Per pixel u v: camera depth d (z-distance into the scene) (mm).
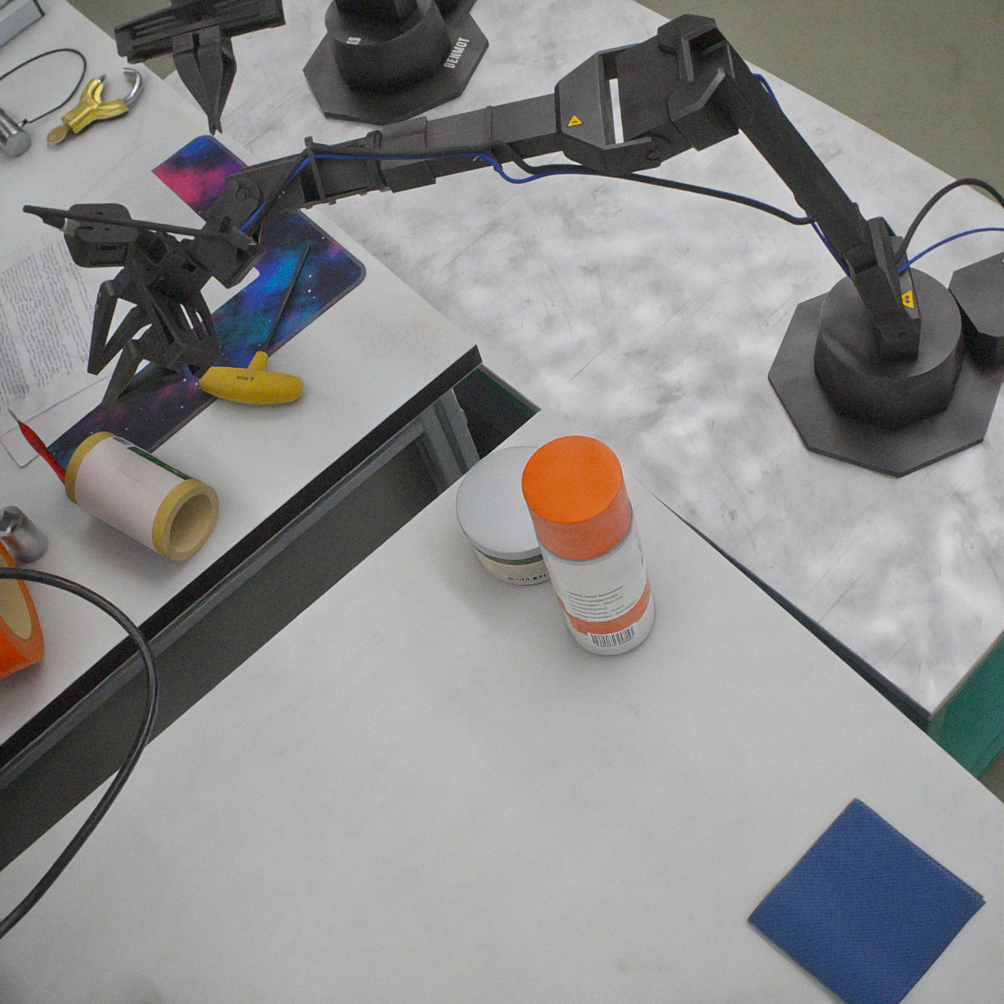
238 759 1056
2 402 1274
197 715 1080
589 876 962
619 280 1384
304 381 1218
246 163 1366
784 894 921
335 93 1583
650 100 959
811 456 1249
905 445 1226
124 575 1156
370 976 955
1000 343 1218
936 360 1177
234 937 987
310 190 1044
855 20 2481
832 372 1221
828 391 1259
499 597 1081
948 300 1204
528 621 1067
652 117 951
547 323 1375
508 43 1583
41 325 1312
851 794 954
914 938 893
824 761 970
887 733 970
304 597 1365
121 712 1279
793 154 1002
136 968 987
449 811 1005
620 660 1037
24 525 1149
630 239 1407
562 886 962
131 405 1242
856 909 910
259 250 1076
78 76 1494
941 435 1224
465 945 954
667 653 1032
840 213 1058
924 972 883
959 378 1248
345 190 1031
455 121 1017
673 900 943
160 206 1358
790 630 1022
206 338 1070
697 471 1264
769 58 2469
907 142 2316
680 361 1324
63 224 987
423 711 1047
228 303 1278
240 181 1031
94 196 1389
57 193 1404
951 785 942
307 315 1252
